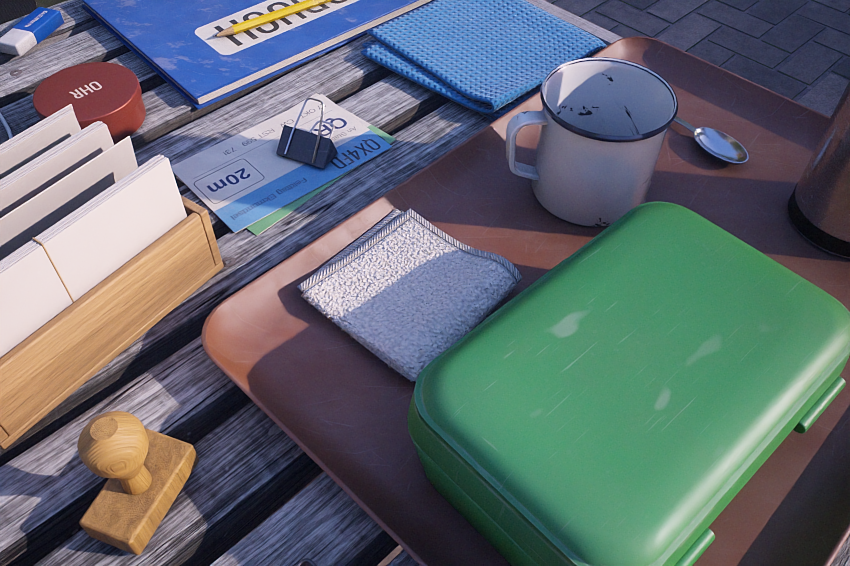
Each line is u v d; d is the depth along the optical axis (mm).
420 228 499
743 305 376
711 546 372
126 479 356
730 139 569
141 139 588
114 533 356
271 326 458
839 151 462
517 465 318
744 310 374
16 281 371
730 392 342
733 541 373
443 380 346
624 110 529
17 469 399
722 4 2223
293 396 425
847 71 1995
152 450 385
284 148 561
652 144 471
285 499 422
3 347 382
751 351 358
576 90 523
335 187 546
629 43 642
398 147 577
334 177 550
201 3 689
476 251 480
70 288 402
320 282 464
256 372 432
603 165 473
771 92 592
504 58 637
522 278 485
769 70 1994
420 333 435
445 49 645
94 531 360
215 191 539
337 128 587
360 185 548
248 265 496
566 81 513
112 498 368
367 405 422
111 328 432
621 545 297
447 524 378
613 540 297
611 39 680
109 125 561
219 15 676
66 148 423
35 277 379
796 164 563
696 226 412
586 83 520
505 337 361
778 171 557
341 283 466
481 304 451
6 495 389
